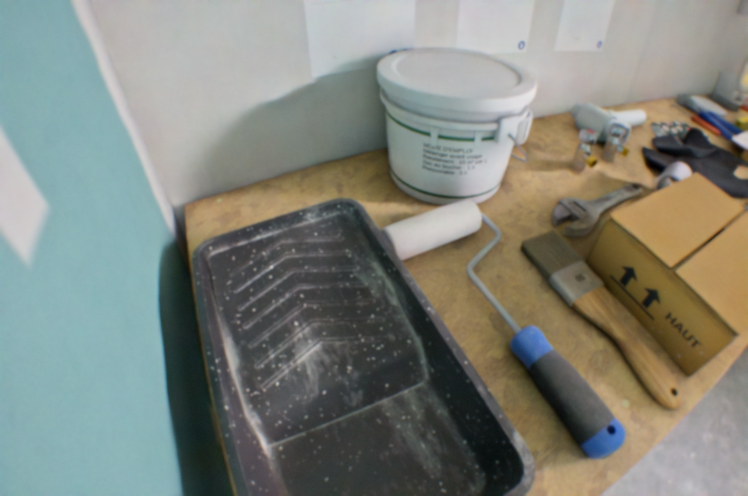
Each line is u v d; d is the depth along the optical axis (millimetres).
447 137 372
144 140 396
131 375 196
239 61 386
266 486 214
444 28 458
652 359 278
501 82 366
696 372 270
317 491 234
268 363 275
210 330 262
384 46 445
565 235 410
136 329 229
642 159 540
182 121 404
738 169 540
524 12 481
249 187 487
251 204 461
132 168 326
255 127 453
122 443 154
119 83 335
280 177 500
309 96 455
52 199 158
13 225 119
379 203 454
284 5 362
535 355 278
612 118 540
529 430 261
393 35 439
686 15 609
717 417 934
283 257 332
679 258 281
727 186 461
